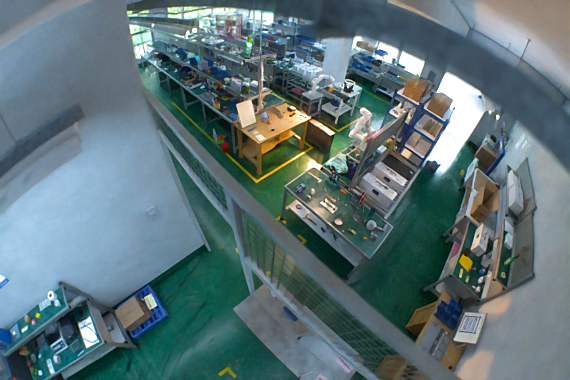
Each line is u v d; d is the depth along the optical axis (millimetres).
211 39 7828
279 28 9070
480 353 1294
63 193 1086
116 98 1093
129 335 2043
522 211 2129
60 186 1045
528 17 373
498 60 154
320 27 287
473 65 184
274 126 3804
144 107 1289
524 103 151
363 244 2415
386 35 249
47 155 476
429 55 222
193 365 1981
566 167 125
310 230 3397
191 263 2867
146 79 6819
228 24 7275
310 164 4354
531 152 2586
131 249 1927
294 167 4262
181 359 2003
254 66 3457
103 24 743
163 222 2093
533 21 366
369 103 6446
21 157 397
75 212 1234
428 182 4351
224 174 752
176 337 2177
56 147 499
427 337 1747
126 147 1351
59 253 1224
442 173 4615
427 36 208
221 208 1025
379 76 6522
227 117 3835
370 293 2778
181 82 4810
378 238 2477
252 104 3648
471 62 184
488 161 3780
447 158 5057
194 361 2018
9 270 780
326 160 4473
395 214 3715
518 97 155
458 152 5349
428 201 3985
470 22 1820
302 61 6097
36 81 605
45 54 569
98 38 775
